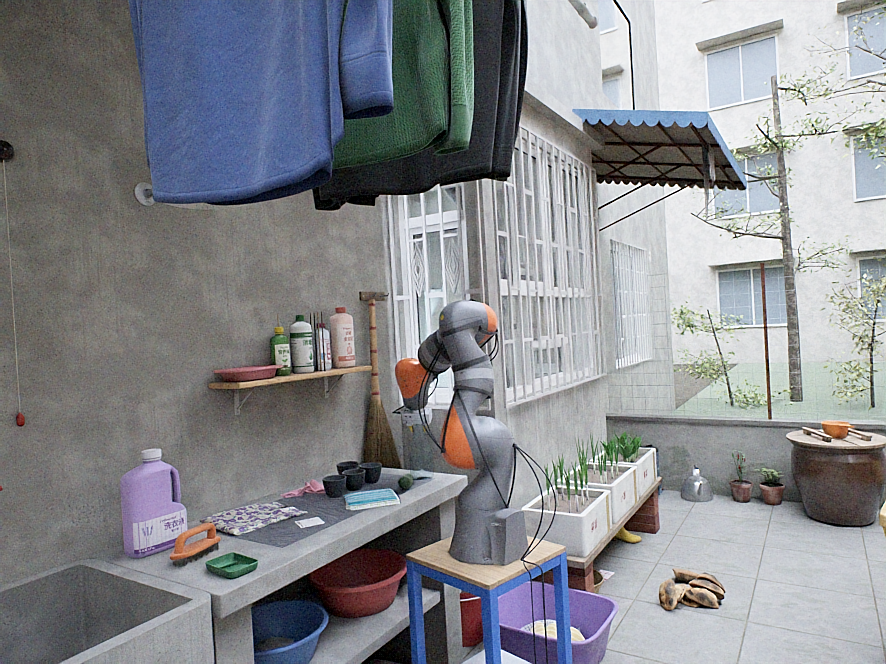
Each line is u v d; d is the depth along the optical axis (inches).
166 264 79.30
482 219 110.17
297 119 30.19
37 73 66.99
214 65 33.08
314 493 90.88
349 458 108.13
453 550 76.76
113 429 72.48
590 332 160.94
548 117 138.28
